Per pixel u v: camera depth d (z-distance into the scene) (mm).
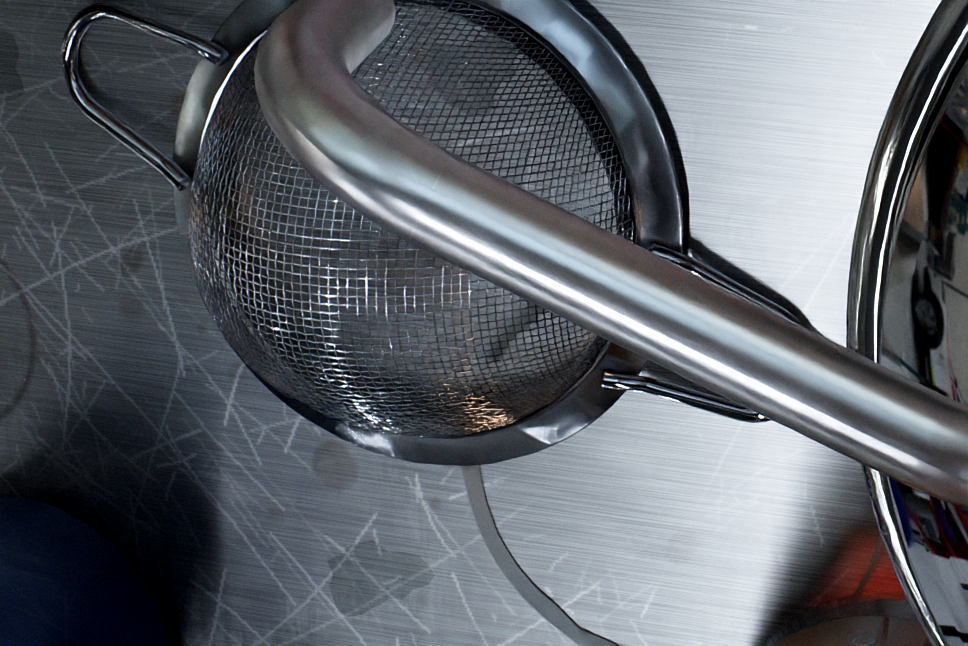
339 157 242
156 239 642
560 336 592
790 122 596
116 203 642
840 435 245
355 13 264
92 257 648
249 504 655
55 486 668
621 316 243
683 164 604
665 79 600
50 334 657
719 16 593
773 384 243
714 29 594
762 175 600
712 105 599
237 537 658
